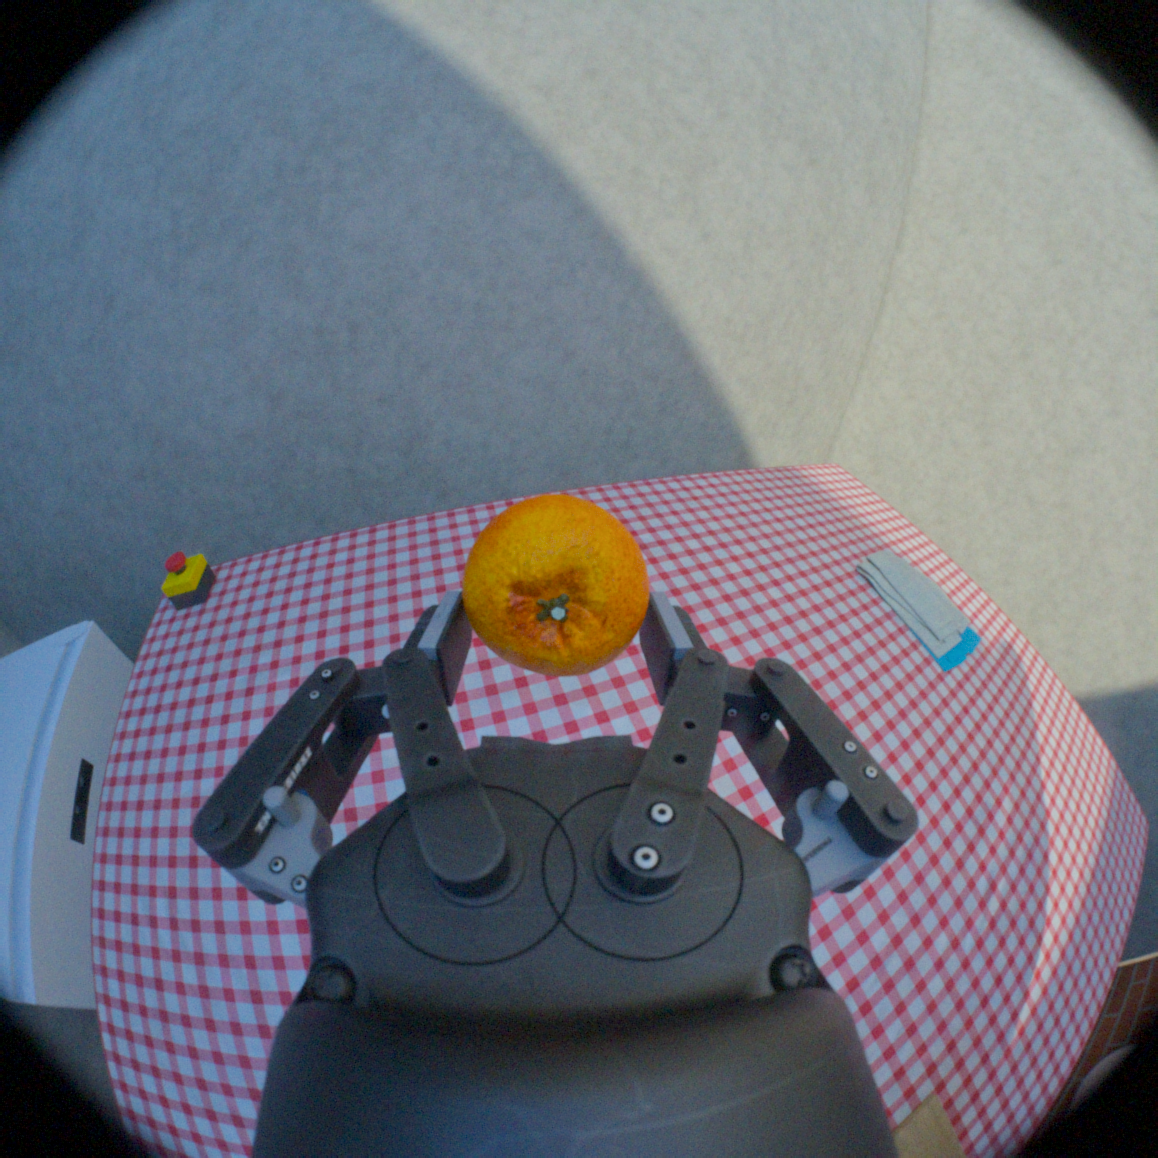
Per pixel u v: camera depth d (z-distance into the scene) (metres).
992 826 0.274
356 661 0.425
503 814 0.057
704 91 0.369
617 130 0.420
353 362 0.578
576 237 0.565
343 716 0.084
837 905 0.251
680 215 0.579
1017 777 0.314
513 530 0.107
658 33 0.259
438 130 0.342
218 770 0.291
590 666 0.115
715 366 0.880
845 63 0.277
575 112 0.378
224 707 0.346
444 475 0.822
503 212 0.491
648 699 0.426
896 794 0.054
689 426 0.987
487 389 0.728
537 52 0.270
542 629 0.110
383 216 0.421
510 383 0.737
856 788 0.058
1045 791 0.284
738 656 0.475
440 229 0.476
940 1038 0.108
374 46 0.181
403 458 0.754
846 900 0.254
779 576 0.594
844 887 0.055
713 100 0.386
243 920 0.191
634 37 0.265
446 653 0.105
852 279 0.787
